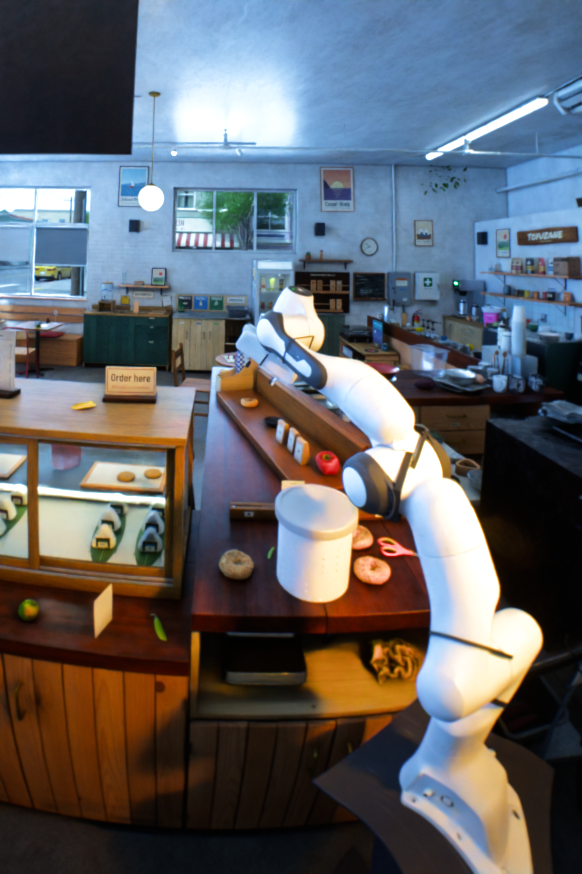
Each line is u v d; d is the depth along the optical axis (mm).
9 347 1350
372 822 401
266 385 2239
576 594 822
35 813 829
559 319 4848
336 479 1380
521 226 5665
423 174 6984
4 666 870
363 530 1106
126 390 1354
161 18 2803
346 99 4175
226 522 1200
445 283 6831
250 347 1197
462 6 2483
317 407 1742
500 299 6091
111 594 963
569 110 3549
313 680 936
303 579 890
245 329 1212
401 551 1030
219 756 813
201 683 938
